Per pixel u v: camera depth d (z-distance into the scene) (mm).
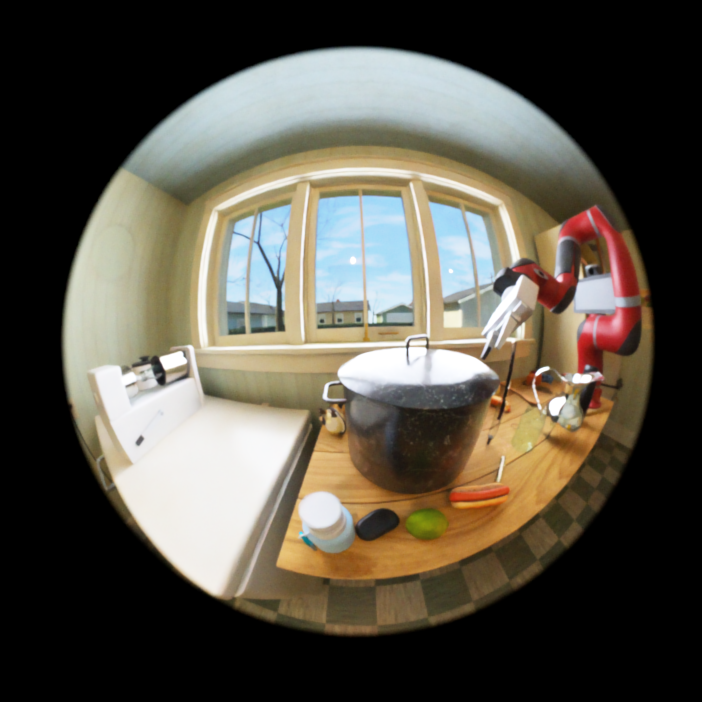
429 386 189
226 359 631
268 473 245
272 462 282
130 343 294
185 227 518
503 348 616
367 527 136
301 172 486
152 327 469
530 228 510
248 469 240
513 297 168
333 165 482
